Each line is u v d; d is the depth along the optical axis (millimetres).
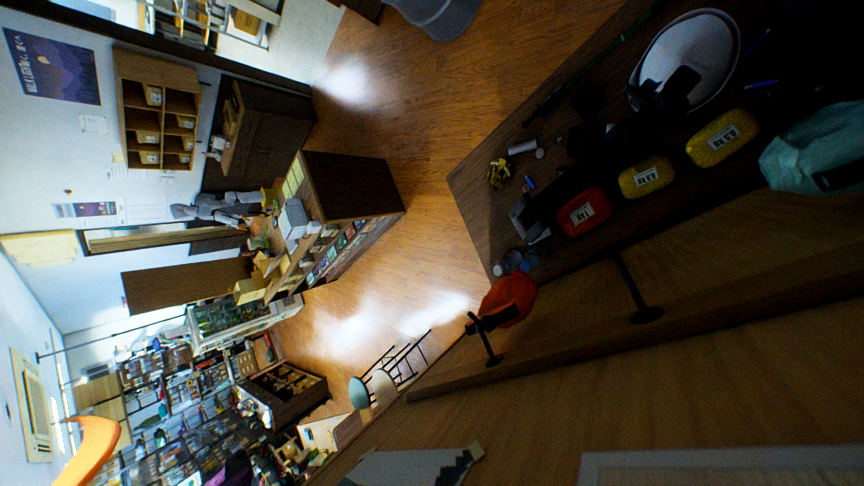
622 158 557
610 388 285
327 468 510
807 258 269
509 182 1071
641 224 829
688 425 200
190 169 2852
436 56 2025
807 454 146
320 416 4210
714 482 157
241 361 4363
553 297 774
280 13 3311
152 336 5525
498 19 1707
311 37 2985
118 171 2745
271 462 4606
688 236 615
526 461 255
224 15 3140
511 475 249
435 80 2060
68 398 4261
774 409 178
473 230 1204
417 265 2448
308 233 1774
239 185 3779
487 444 311
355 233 2320
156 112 2405
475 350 707
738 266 373
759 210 524
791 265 273
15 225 2690
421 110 2181
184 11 2896
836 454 140
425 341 2518
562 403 306
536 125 979
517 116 1017
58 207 2752
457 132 2002
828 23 562
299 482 2136
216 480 2645
